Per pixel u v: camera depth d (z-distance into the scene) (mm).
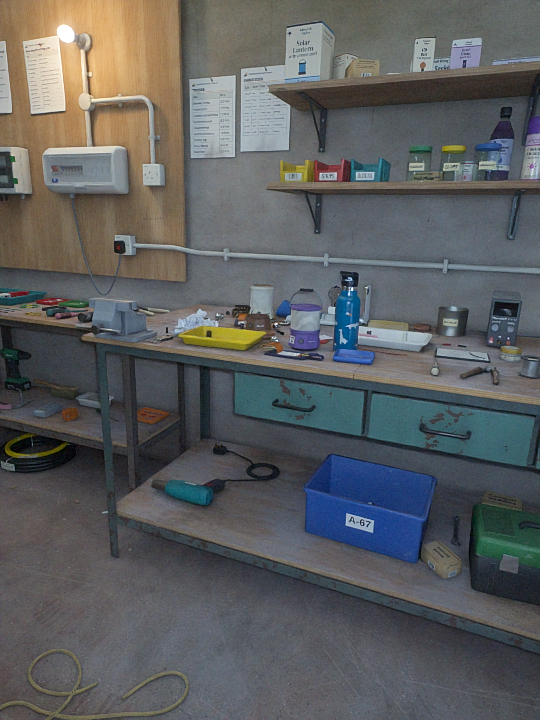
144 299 2400
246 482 2017
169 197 2163
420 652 1485
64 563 1822
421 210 1825
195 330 1610
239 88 1975
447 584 1476
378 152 1833
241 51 1937
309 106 1823
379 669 1424
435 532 1723
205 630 1541
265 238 2086
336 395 1336
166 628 1545
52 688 1344
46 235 2481
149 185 2159
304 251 2033
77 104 2228
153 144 2103
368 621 1593
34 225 2495
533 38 1579
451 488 2037
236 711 1293
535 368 1275
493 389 1182
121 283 2430
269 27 1875
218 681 1374
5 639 1493
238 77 1966
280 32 1864
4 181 2360
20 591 1683
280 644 1498
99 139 2228
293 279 2081
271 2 1852
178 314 2013
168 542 1952
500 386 1206
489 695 1357
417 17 1685
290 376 1395
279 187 1700
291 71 1669
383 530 1574
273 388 1405
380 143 1823
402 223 1861
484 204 1742
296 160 1957
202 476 2055
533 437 1195
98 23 2094
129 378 2005
